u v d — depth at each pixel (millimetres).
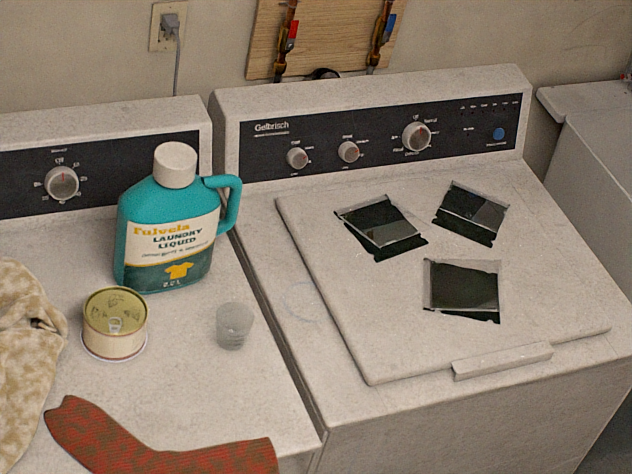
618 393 1955
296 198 1927
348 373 1686
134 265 1664
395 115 2000
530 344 1771
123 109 1809
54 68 1950
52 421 1508
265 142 1907
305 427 1594
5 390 1473
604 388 1912
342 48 2171
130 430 1531
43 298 1572
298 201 1922
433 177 2047
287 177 1960
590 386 1881
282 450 1556
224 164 1899
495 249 1930
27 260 1729
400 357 1698
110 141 1768
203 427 1559
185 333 1682
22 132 1721
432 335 1746
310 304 1778
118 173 1801
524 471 2063
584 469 2777
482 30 2312
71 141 1740
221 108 1871
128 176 1811
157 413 1561
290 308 1763
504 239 1954
